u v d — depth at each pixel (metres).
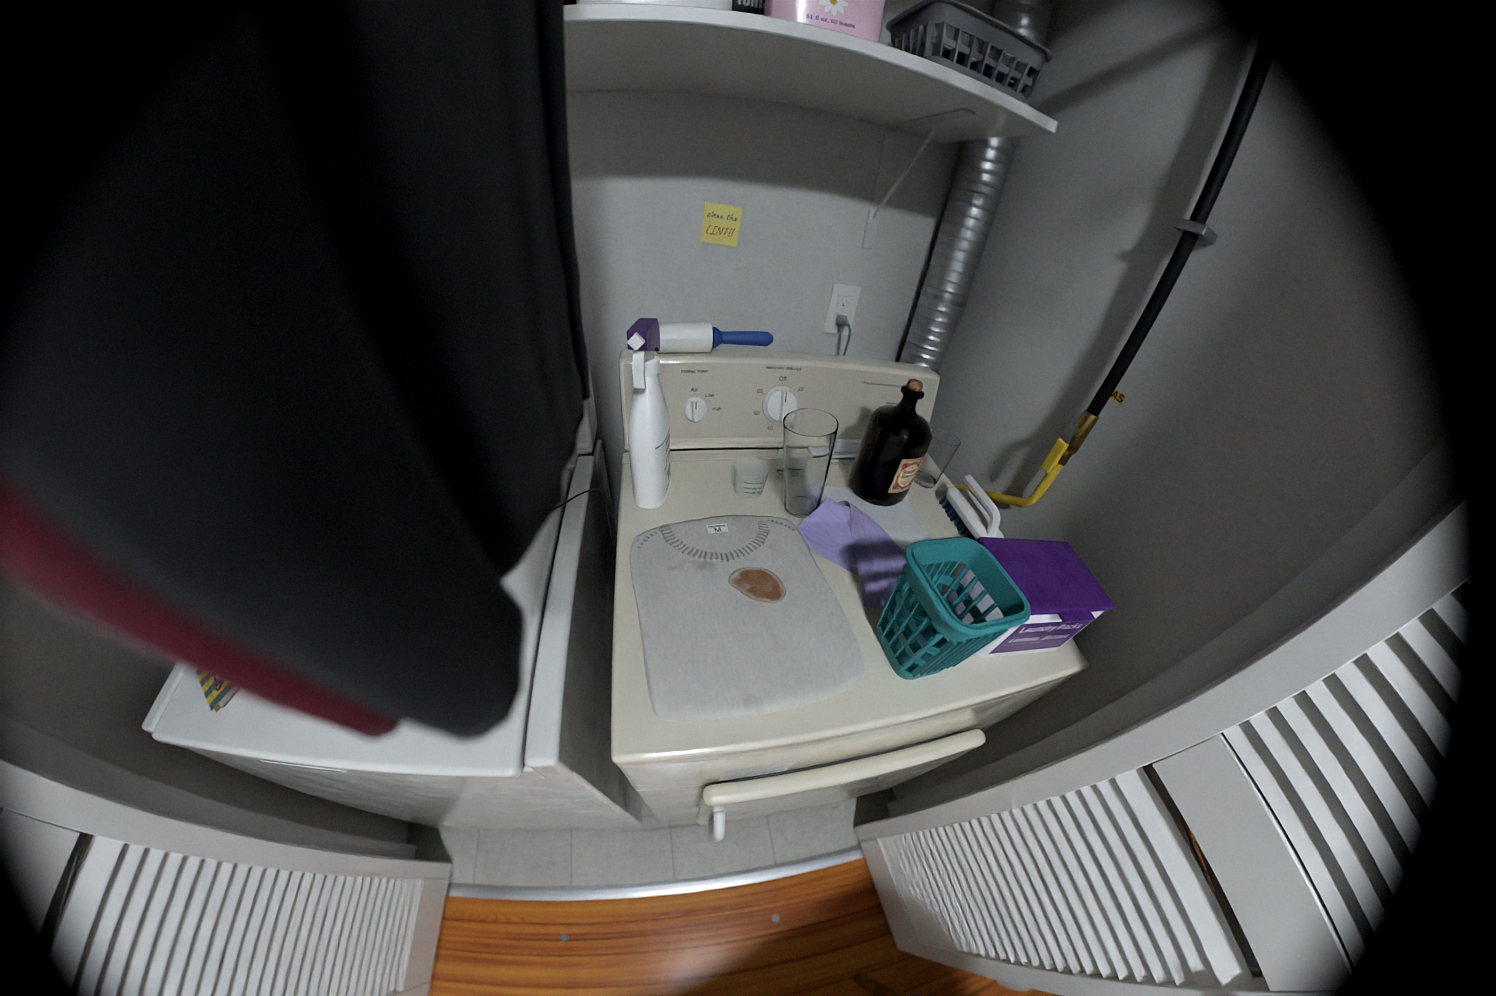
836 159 0.525
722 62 0.319
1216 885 0.205
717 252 0.649
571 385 0.244
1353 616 0.107
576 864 0.920
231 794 0.418
